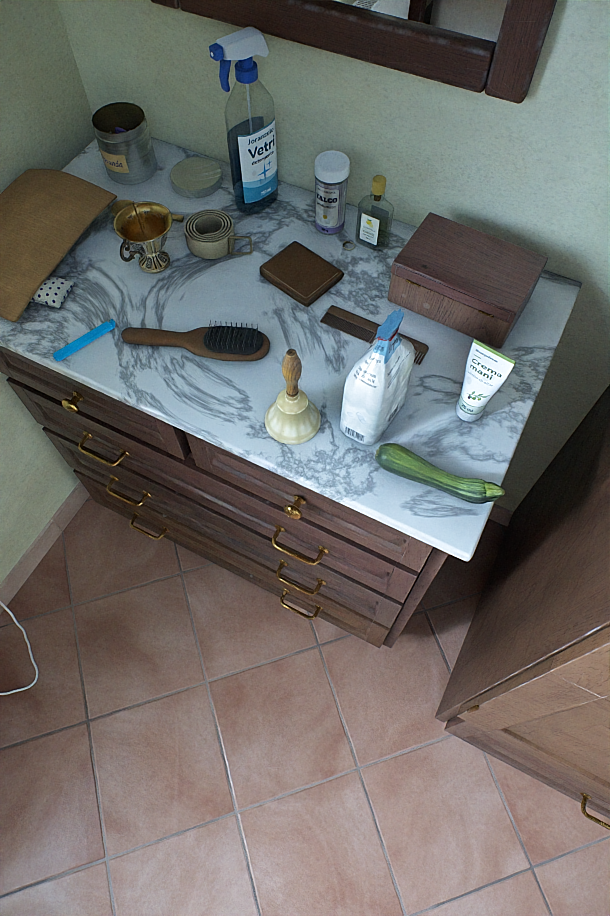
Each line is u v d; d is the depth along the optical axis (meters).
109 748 1.496
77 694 1.557
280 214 1.095
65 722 1.525
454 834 1.403
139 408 0.913
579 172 0.874
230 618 1.646
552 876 1.363
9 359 1.092
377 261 1.037
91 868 1.378
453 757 1.479
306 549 1.150
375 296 0.999
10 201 1.060
